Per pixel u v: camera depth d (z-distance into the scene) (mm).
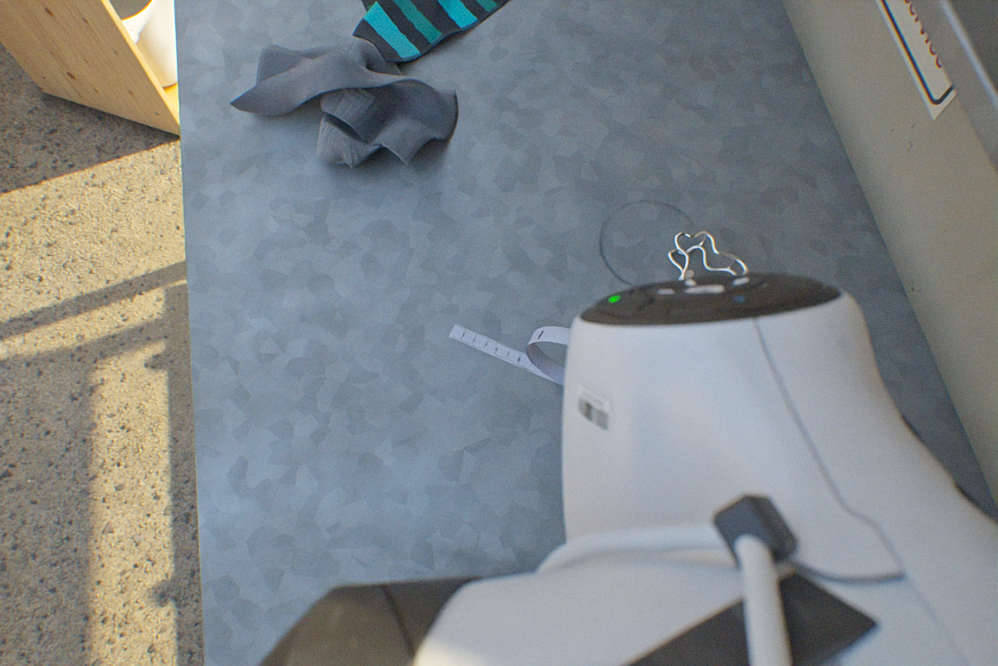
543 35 720
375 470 565
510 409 584
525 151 671
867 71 622
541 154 670
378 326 608
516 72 703
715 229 644
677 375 172
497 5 731
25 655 1304
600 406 189
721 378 165
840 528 137
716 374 166
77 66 1573
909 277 614
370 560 541
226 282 621
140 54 1465
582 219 646
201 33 716
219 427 576
